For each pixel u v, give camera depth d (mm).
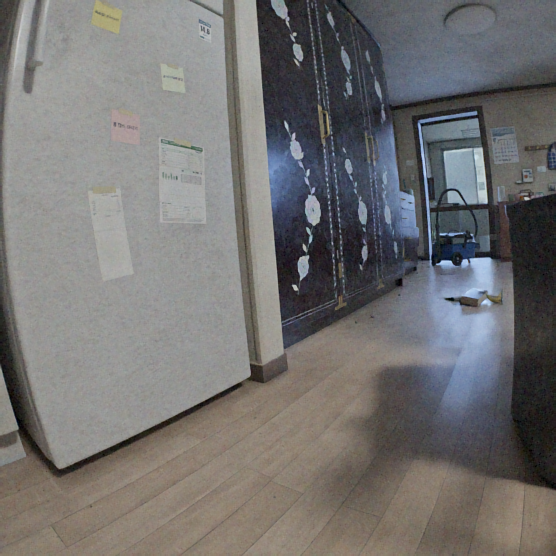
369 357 1225
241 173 1022
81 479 579
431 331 1446
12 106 476
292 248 1372
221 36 913
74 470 607
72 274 600
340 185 1736
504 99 3721
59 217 576
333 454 668
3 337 641
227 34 985
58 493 523
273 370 1118
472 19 2188
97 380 635
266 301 1102
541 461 460
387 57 3106
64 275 587
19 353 555
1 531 387
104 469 622
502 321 1443
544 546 322
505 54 2791
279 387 1039
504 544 353
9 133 480
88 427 608
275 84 1280
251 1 1022
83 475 593
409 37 2683
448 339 1310
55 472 590
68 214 591
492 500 449
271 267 1124
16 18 449
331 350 1347
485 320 1499
